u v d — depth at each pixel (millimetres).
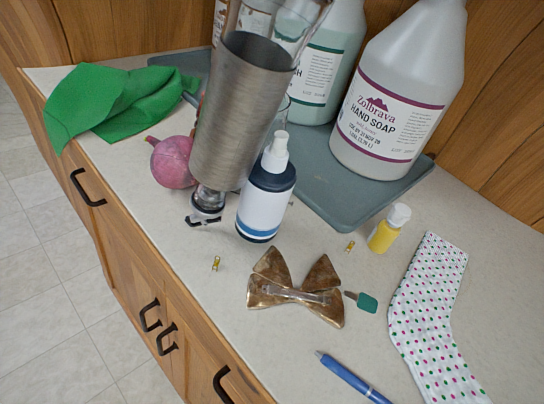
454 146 588
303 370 312
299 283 380
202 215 360
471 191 590
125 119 525
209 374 584
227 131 263
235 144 272
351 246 425
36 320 1114
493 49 491
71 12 577
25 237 1325
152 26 687
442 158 614
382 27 597
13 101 1929
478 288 428
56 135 496
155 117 538
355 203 494
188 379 770
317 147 580
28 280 1205
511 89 493
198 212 359
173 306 543
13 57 949
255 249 402
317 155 563
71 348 1075
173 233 394
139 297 804
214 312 336
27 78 560
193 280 356
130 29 659
